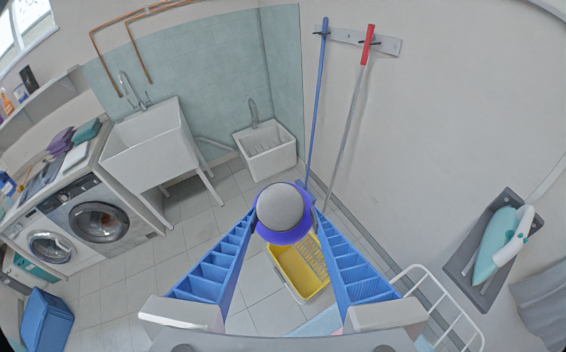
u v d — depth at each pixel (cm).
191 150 116.2
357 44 69.8
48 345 53.6
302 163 186.8
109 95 110.7
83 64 87.8
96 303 102.9
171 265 128.7
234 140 187.5
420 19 45.0
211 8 113.0
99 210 98.3
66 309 90.5
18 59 49.5
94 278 117.5
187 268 127.0
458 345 70.8
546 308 22.4
